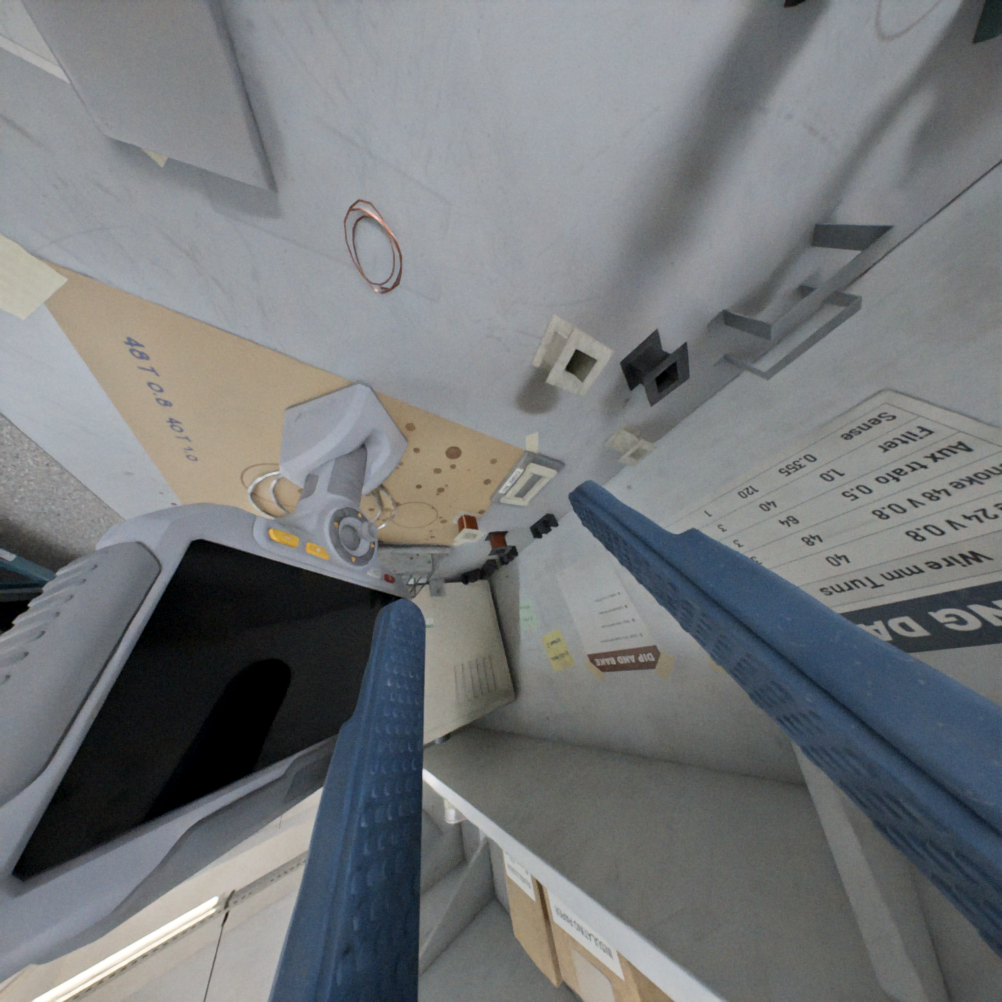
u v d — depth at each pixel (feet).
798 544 0.803
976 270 0.603
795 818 0.646
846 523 0.726
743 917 0.489
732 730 0.886
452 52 0.323
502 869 1.874
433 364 0.657
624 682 1.248
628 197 0.482
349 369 0.614
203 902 8.252
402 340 0.591
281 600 0.300
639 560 0.204
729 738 0.890
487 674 1.894
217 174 0.352
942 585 0.595
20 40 0.257
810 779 0.554
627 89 0.380
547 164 0.423
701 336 0.797
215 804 0.180
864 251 0.532
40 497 3.246
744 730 0.860
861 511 0.706
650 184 0.475
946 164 0.567
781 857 0.570
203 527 0.248
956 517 0.589
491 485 1.199
